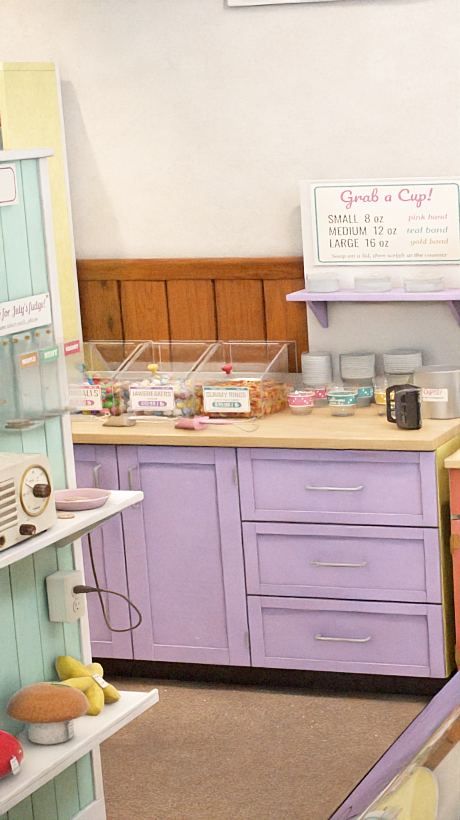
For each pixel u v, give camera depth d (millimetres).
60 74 5640
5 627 3825
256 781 4552
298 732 4890
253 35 5426
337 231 5396
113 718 3909
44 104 5509
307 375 5424
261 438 5025
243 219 5562
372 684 5184
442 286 5250
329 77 5384
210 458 5097
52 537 3626
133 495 3960
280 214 5522
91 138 5655
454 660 5107
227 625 5195
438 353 5389
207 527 5152
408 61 5302
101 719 3937
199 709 5108
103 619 5319
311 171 5463
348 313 5447
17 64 5356
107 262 5693
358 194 5352
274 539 5097
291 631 5143
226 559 5150
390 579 5017
